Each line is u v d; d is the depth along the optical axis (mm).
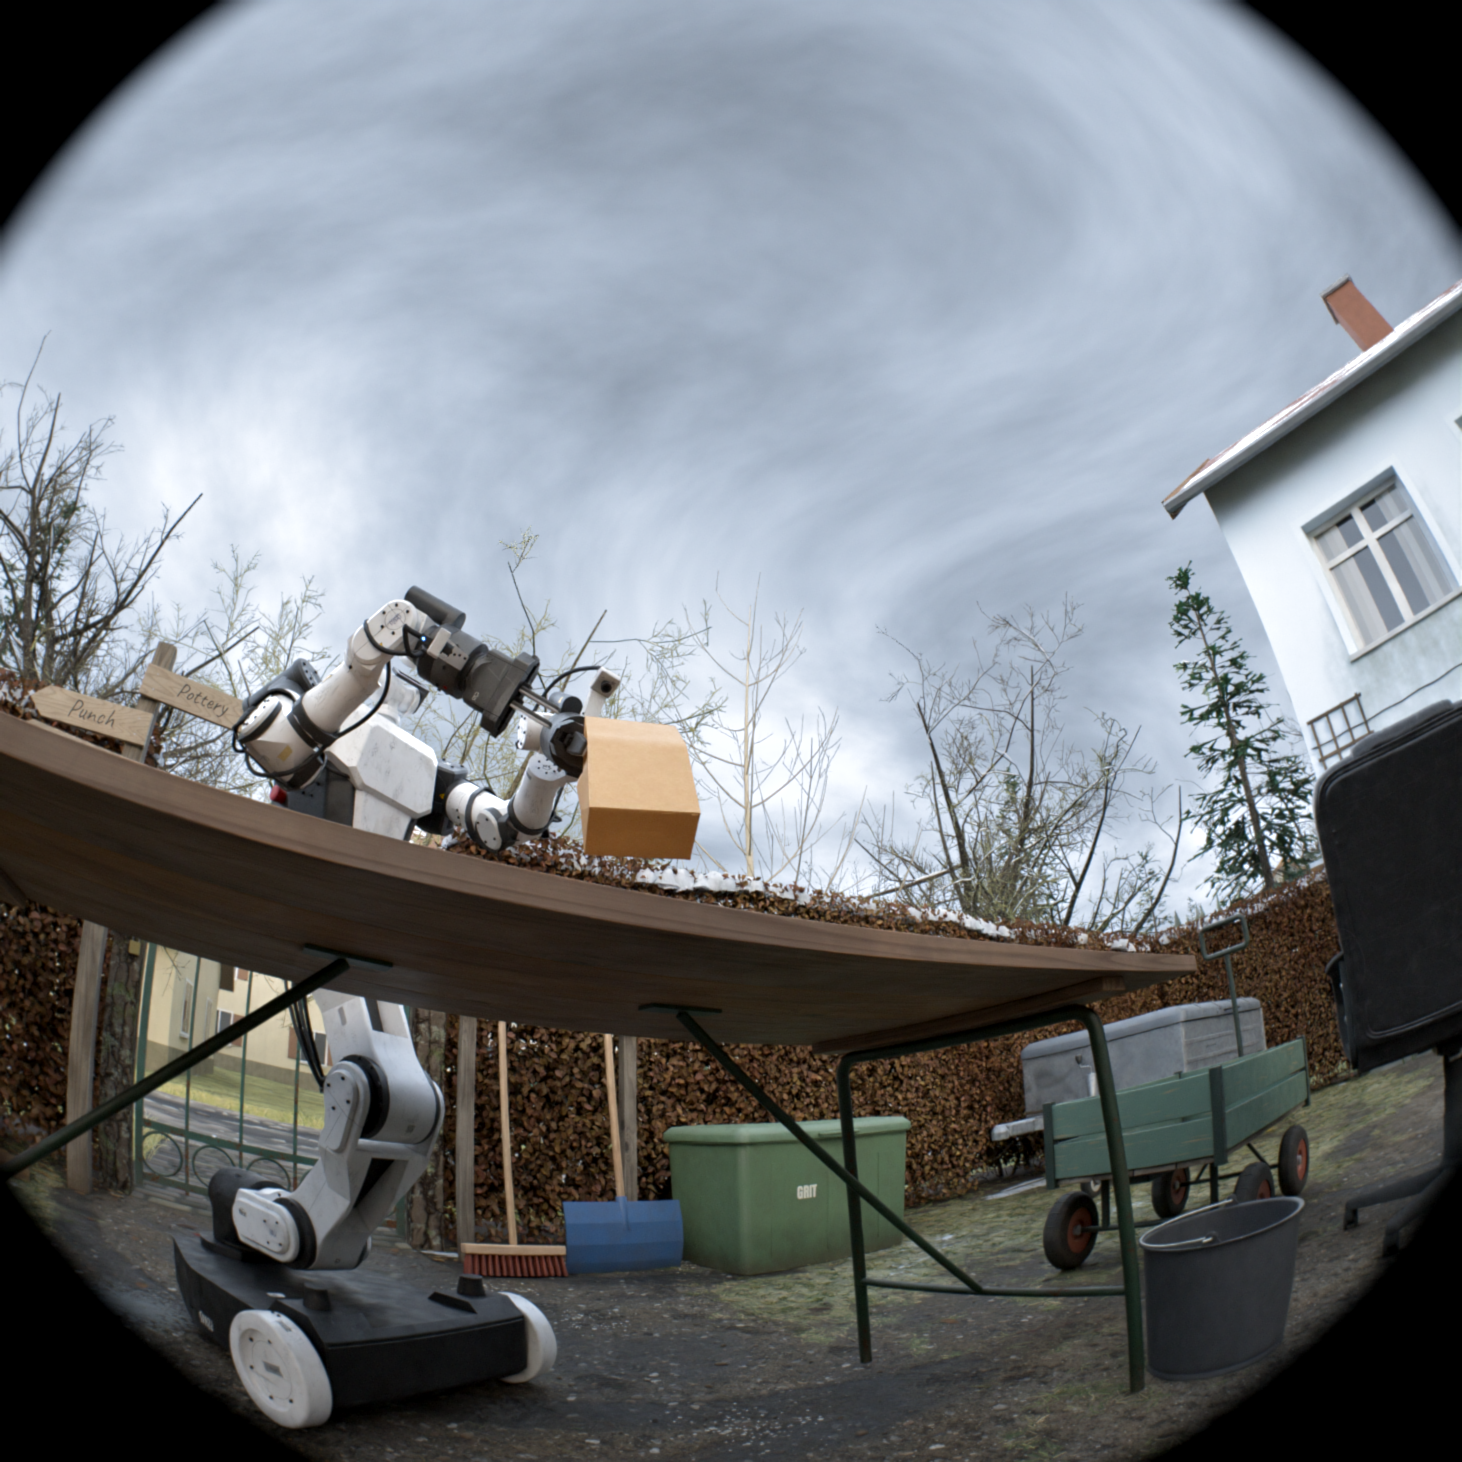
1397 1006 965
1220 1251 740
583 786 960
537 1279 1891
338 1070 1011
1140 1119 1529
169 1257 1114
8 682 1974
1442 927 944
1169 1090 1497
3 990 1606
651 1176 2764
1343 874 1135
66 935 1971
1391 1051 965
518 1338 968
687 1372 1111
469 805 1497
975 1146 3763
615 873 3401
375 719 1362
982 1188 3830
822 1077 3472
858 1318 1148
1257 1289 676
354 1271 1109
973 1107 3921
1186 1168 1972
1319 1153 1978
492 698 1044
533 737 1255
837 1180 2419
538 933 608
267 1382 586
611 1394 962
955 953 772
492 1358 895
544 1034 2851
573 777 1336
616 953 668
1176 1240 946
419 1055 2443
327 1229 927
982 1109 4160
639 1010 939
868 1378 1024
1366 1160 1536
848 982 823
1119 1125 903
